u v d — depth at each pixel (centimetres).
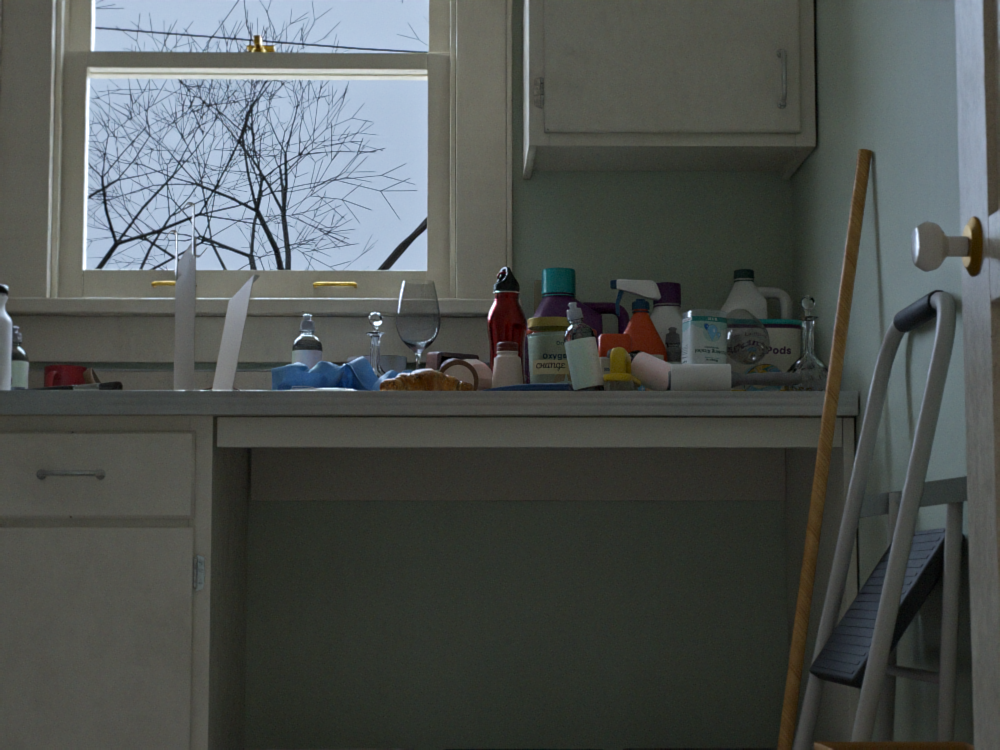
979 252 213.2
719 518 398.6
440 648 394.6
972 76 217.5
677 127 373.8
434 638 394.8
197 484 337.0
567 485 396.5
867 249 332.0
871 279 328.8
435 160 409.1
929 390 265.5
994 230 208.5
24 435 336.0
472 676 394.2
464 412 335.8
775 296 393.2
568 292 390.5
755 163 398.7
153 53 410.1
